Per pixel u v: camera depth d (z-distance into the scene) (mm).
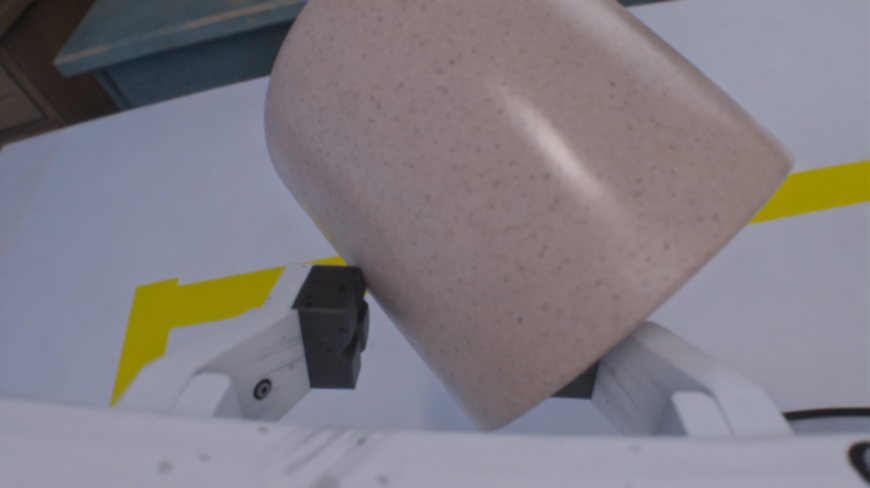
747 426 57
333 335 84
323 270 92
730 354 285
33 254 427
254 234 398
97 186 469
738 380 64
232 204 422
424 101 74
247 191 429
